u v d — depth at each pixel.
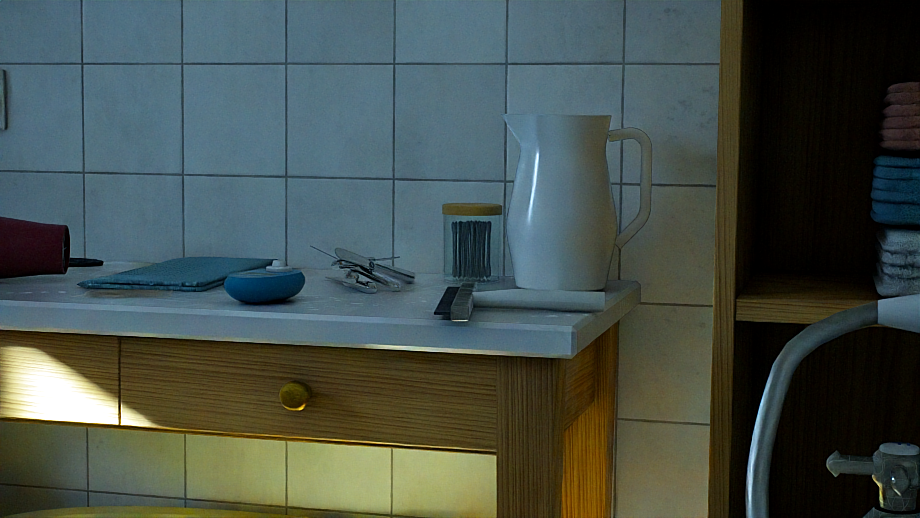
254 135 2.000
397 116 1.946
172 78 2.023
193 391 1.579
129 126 2.046
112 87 2.047
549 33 1.885
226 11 1.994
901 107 1.498
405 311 1.544
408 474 1.986
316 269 1.968
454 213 1.809
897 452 0.849
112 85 2.047
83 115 2.062
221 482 2.057
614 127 1.874
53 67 2.067
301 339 1.514
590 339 1.520
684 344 1.876
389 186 1.957
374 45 1.946
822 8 1.781
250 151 2.003
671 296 1.875
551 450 1.484
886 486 0.852
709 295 1.862
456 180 1.933
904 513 0.880
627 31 1.860
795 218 1.811
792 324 1.823
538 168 1.720
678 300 1.873
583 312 1.551
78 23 2.052
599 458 1.822
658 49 1.852
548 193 1.711
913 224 1.507
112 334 1.573
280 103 1.986
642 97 1.862
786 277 1.732
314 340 1.510
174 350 1.580
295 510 2.033
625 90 1.867
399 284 1.721
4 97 2.084
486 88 1.912
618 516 1.917
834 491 1.827
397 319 1.490
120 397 1.603
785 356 0.853
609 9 1.863
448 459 1.970
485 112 1.915
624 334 1.894
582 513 1.834
